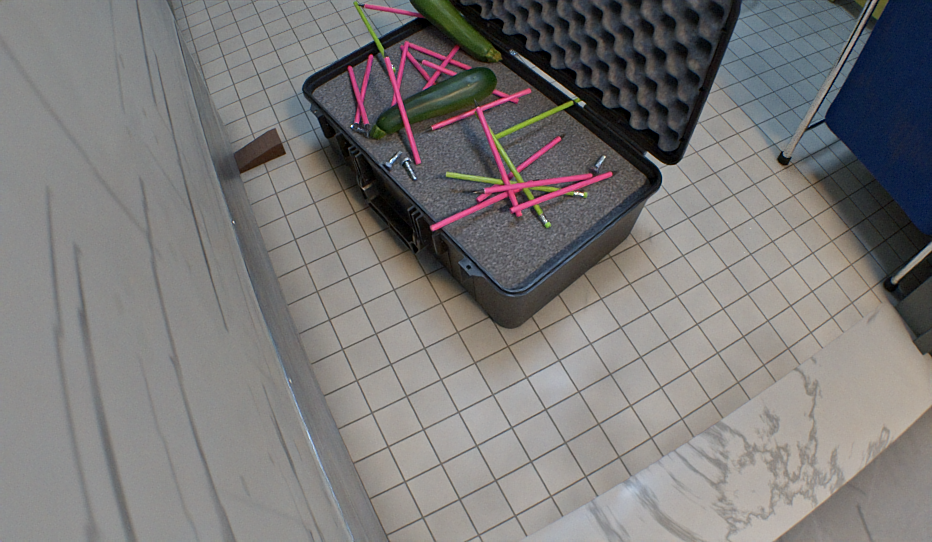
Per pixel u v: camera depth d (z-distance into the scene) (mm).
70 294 169
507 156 787
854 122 818
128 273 235
